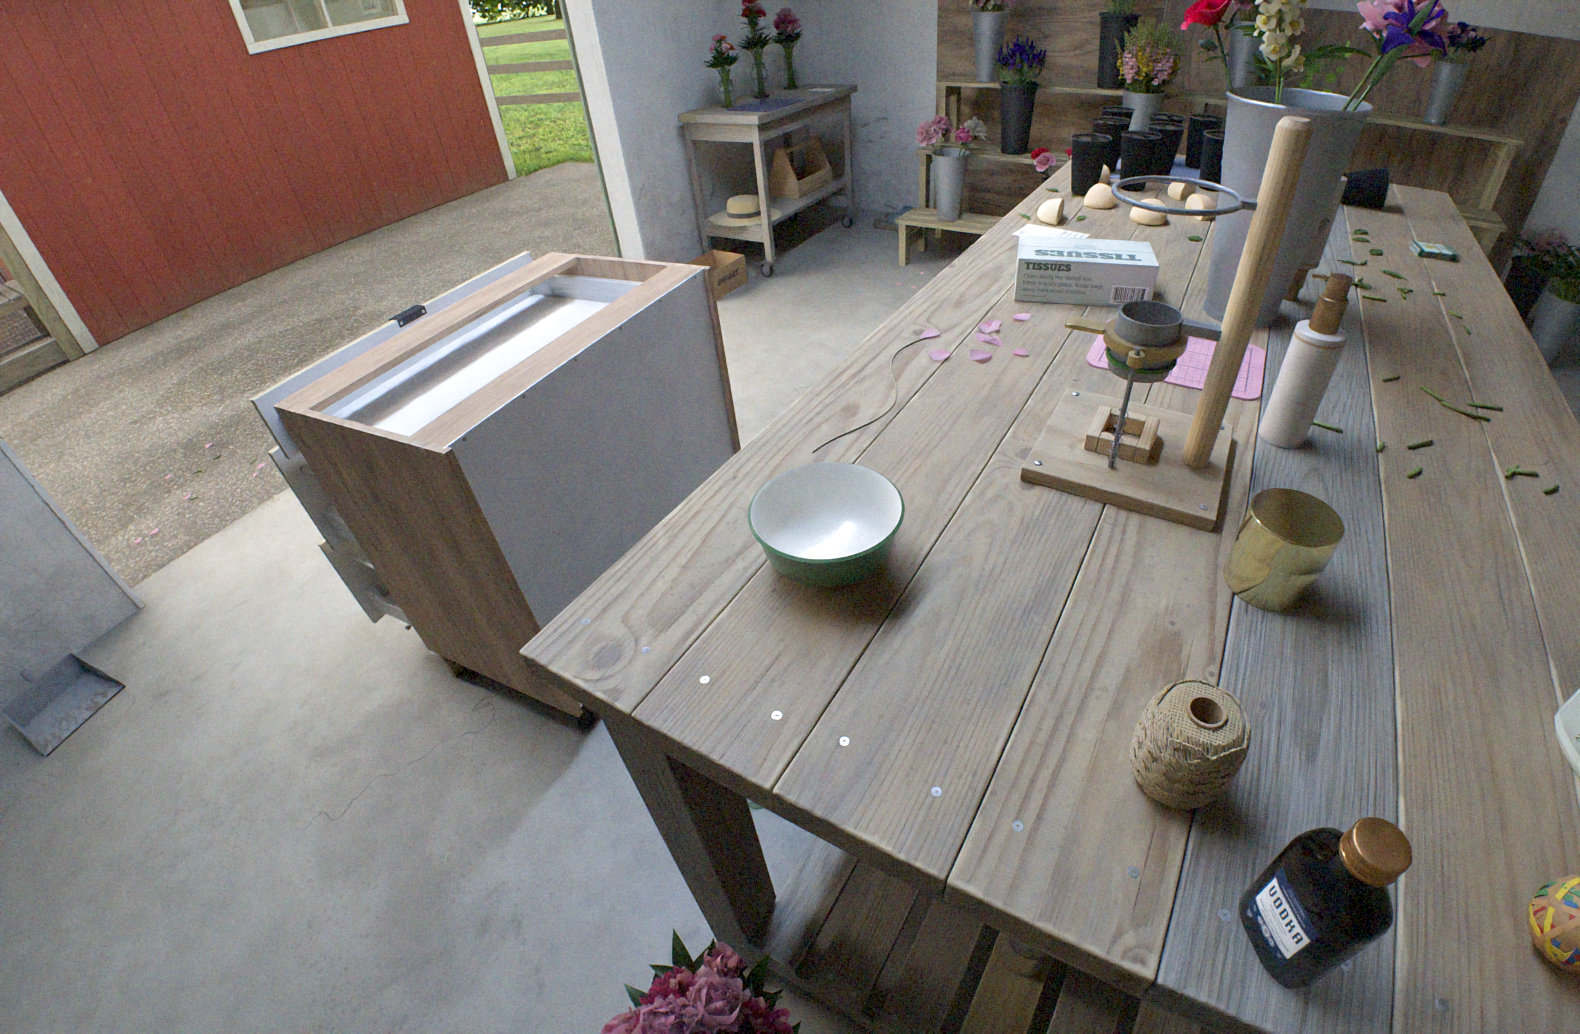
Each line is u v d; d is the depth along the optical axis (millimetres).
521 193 5621
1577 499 698
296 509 2341
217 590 2032
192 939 1222
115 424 2983
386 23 4690
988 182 4069
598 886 1314
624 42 2992
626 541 1554
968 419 883
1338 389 898
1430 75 2713
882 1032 991
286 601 1979
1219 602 624
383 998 1153
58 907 1255
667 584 685
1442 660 553
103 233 3656
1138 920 422
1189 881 438
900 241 3651
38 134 3221
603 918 1266
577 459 1345
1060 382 943
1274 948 377
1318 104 931
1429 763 483
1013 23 3483
